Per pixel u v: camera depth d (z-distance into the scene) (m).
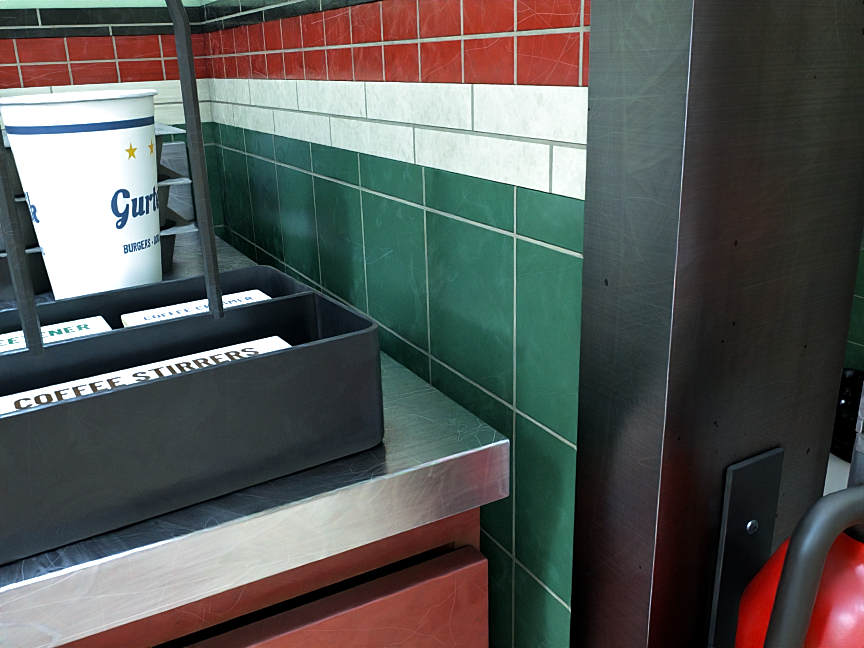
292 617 0.396
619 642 0.421
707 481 0.387
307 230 0.754
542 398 0.448
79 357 0.384
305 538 0.362
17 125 0.490
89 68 0.921
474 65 0.447
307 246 0.762
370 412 0.392
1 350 0.401
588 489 0.421
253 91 0.826
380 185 0.589
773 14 0.323
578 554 0.441
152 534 0.333
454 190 0.493
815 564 0.309
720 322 0.359
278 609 0.873
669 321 0.344
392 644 0.420
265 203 0.861
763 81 0.330
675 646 0.413
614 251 0.368
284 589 0.401
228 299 0.474
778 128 0.343
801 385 0.403
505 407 0.486
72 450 0.316
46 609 0.311
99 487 0.326
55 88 0.910
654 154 0.334
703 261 0.342
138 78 0.950
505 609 0.536
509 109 0.425
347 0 0.578
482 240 0.474
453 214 0.500
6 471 0.304
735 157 0.334
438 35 0.475
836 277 0.393
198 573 0.340
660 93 0.324
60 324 0.439
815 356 0.402
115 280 0.531
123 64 0.938
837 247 0.386
